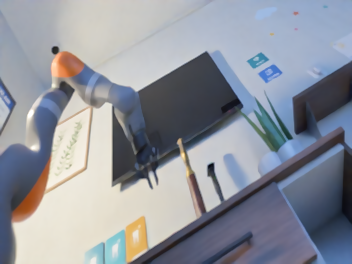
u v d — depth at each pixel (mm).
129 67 2221
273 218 663
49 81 2492
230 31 2033
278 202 687
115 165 1368
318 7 1824
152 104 1634
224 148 1254
